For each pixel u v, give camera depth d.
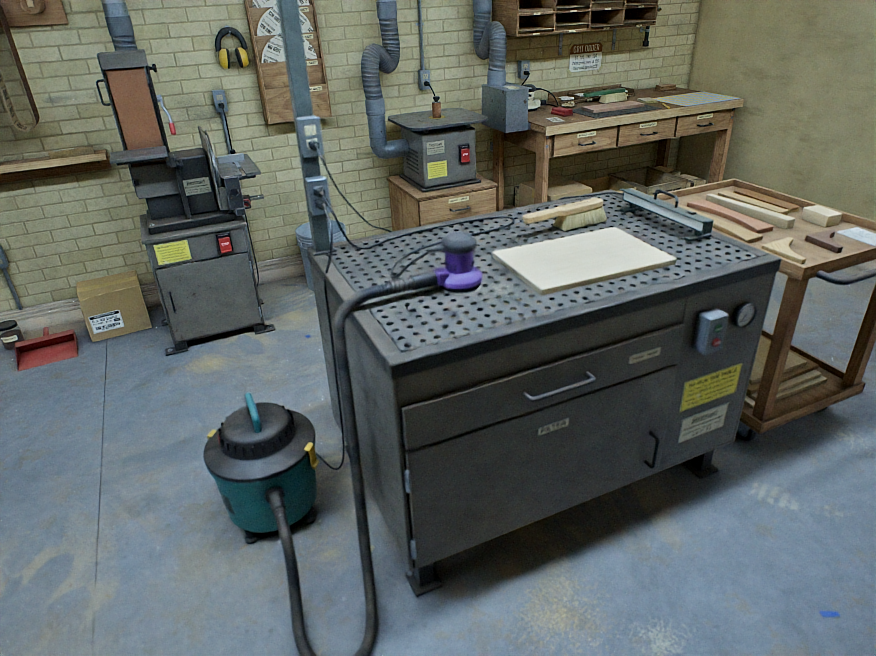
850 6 3.451
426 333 1.537
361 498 1.803
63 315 3.463
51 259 3.339
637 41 4.272
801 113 3.857
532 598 1.844
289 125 3.552
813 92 3.756
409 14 3.564
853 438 2.408
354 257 1.979
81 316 3.505
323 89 3.430
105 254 3.441
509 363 1.575
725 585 1.858
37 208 3.209
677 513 2.110
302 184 3.731
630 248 1.909
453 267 1.709
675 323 1.780
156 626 1.809
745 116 4.227
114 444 2.545
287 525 1.833
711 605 1.801
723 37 4.242
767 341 2.631
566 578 1.900
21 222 3.206
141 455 2.478
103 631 1.802
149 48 3.111
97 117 3.146
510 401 1.616
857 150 3.598
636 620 1.769
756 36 4.015
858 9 3.417
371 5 3.458
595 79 4.263
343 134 3.704
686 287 1.727
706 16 4.328
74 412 2.750
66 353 3.196
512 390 1.602
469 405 1.561
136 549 2.062
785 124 3.972
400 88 3.727
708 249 1.928
